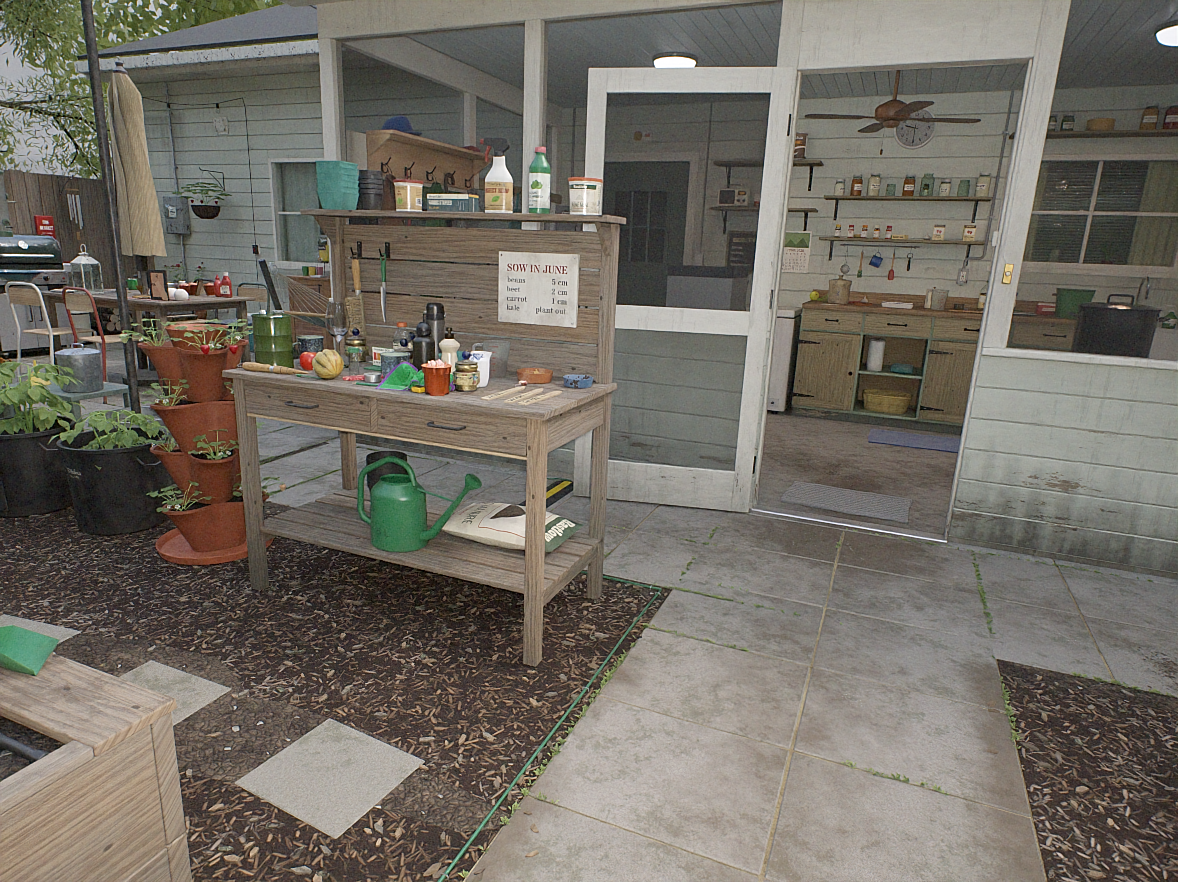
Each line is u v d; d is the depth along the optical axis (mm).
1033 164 2925
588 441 3698
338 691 2074
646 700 2088
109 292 6221
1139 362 2917
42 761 1039
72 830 1064
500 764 1807
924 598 2798
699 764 1833
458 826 1608
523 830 1602
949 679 2256
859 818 1677
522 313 2546
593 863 1523
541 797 1703
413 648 2311
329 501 2890
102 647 2246
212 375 2727
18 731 1154
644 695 2111
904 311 5416
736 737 1943
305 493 3684
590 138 3338
